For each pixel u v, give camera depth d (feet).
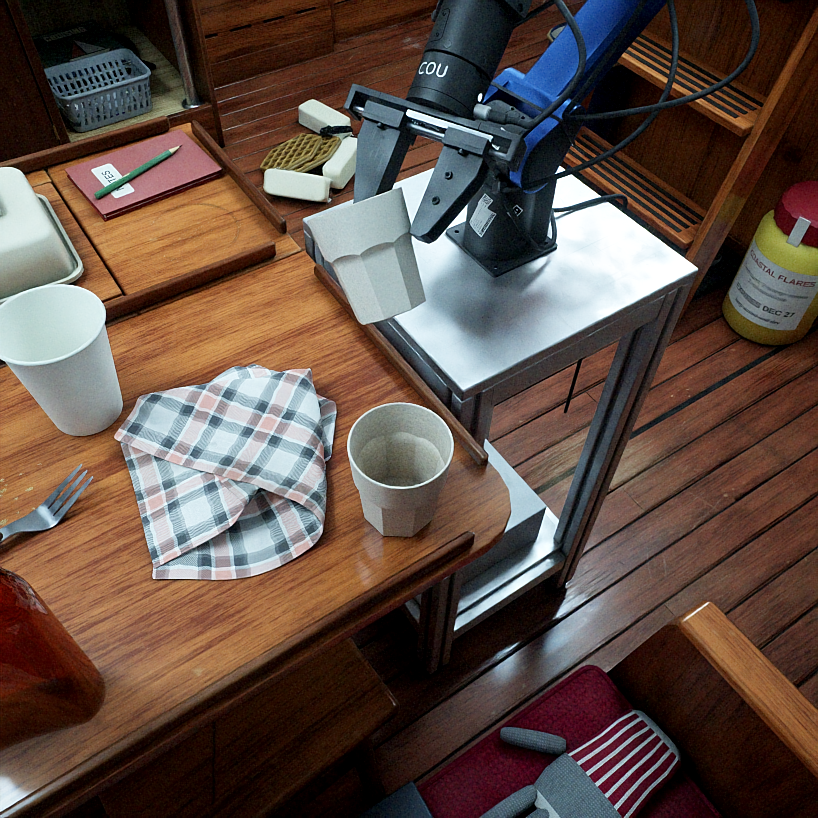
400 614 4.501
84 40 7.541
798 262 5.294
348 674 2.893
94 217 2.890
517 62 8.550
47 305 2.156
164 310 2.592
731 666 2.219
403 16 9.048
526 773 2.622
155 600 1.952
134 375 2.412
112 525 2.082
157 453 2.201
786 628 4.507
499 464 4.175
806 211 5.190
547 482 5.102
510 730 2.668
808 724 2.126
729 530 4.898
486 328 2.524
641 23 2.429
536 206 2.629
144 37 7.908
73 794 1.678
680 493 5.064
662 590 4.630
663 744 2.616
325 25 8.373
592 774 2.551
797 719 2.133
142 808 2.607
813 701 4.246
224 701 1.802
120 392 2.331
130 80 6.706
